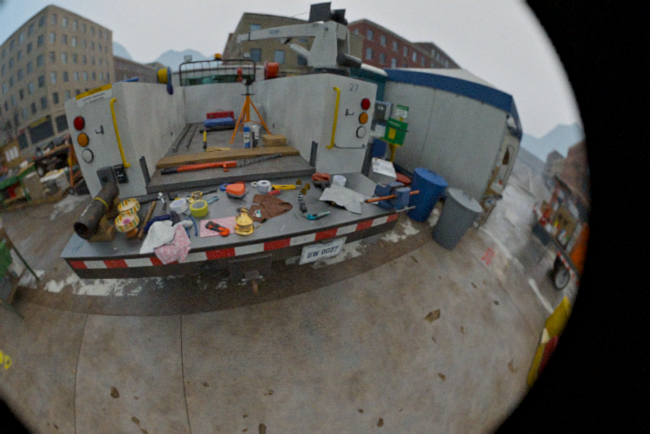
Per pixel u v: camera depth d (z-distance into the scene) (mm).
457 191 1620
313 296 1425
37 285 1043
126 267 827
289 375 897
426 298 1231
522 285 755
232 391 797
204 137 2204
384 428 433
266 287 1512
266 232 945
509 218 2037
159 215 1042
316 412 656
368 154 3158
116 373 722
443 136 2350
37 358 440
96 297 1209
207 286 1498
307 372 906
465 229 1467
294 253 1063
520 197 3004
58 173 2786
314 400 731
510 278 966
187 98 3180
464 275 1312
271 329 1194
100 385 588
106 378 657
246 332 1171
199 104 3305
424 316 1088
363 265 1668
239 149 1763
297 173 1476
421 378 654
